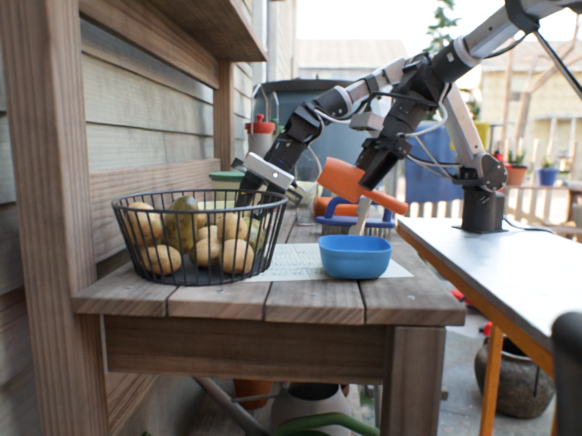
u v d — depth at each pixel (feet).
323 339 1.769
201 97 4.389
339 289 1.697
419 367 1.547
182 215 1.739
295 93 4.798
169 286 1.703
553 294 1.673
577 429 0.887
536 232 2.961
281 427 2.312
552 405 5.332
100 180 1.996
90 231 1.714
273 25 10.750
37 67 1.447
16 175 1.520
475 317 8.141
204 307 1.561
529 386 4.826
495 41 1.963
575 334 0.800
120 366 1.855
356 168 2.376
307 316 1.527
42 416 1.691
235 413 3.135
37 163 1.507
